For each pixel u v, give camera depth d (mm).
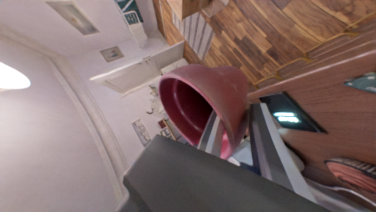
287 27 806
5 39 2040
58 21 2157
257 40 973
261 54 1001
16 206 1152
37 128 1503
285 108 310
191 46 1958
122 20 2516
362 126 244
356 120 243
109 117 2331
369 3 627
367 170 267
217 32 1286
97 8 2206
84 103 2290
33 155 1349
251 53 1067
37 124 1527
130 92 2516
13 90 1611
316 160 353
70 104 2051
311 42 766
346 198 370
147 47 2935
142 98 2522
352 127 253
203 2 1163
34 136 1440
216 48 1429
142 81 2502
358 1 638
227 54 1320
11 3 1915
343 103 239
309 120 289
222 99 67
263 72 1069
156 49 2930
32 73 1945
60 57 2557
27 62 2027
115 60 2720
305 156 371
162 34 3033
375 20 521
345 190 354
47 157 1411
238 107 74
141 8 2531
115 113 2365
